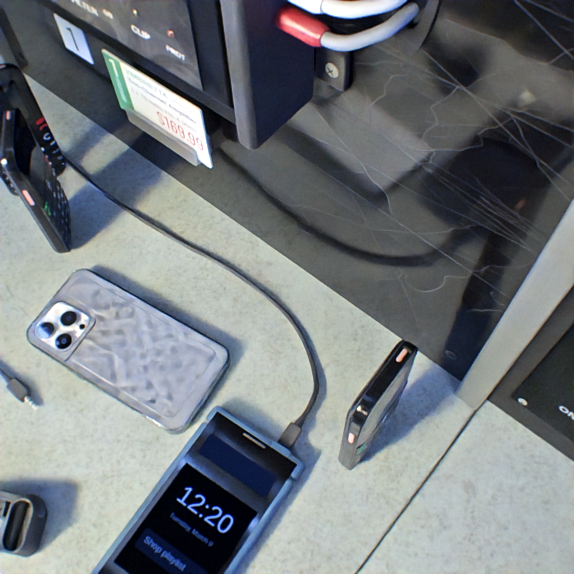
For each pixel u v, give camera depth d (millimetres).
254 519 421
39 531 424
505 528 423
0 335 502
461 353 440
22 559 422
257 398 472
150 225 542
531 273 306
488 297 368
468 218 329
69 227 533
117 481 446
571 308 323
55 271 528
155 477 447
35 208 467
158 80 451
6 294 519
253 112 291
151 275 523
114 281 522
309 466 447
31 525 414
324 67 310
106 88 524
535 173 274
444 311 415
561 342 343
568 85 230
